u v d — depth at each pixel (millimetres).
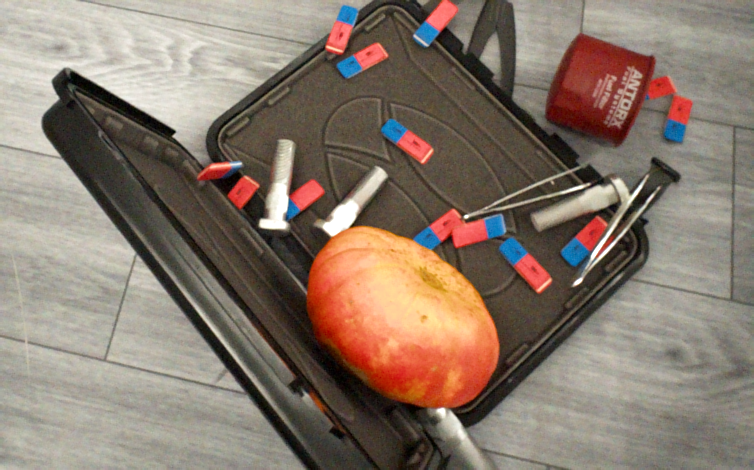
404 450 776
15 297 903
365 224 910
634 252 885
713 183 940
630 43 1009
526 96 985
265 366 583
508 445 838
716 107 975
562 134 966
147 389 865
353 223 912
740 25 1016
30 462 839
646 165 949
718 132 963
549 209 891
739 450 833
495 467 809
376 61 980
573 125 923
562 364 868
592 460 832
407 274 748
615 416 847
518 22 1023
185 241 574
